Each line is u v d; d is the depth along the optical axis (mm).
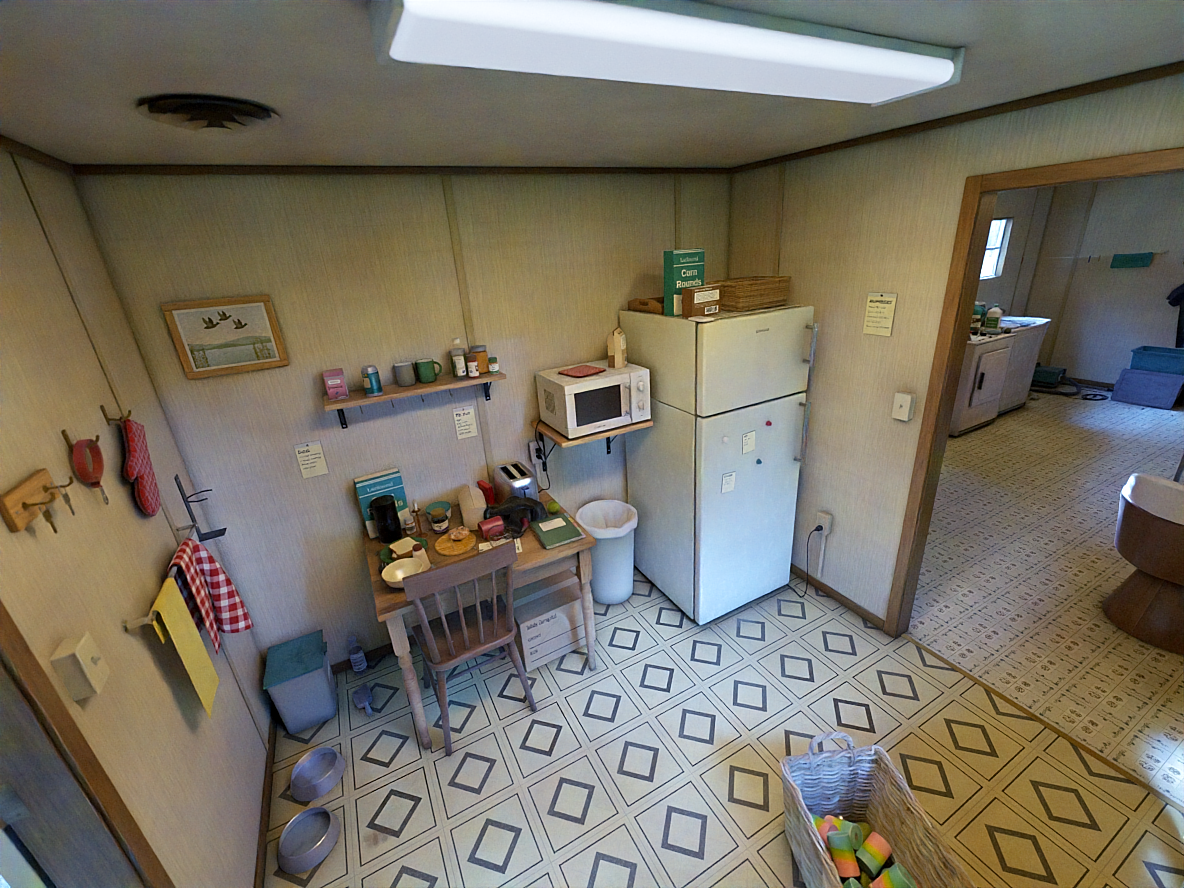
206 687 1490
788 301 2621
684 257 2221
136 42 805
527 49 769
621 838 1740
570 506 2915
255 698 2106
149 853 1109
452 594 1905
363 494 2218
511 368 2499
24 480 1021
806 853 1522
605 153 2056
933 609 2672
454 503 2565
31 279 1238
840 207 2254
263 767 1993
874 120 1787
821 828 1615
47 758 927
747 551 2617
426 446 2410
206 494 2038
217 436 1998
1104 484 3775
